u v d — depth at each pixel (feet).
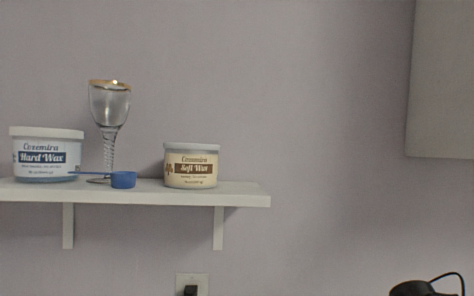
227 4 1.699
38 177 1.285
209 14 1.693
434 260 1.936
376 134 1.840
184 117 1.717
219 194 1.241
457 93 1.453
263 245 1.814
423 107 1.697
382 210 1.877
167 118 1.707
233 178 1.768
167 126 1.710
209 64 1.711
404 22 1.811
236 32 1.715
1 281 1.675
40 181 1.295
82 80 1.648
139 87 1.681
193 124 1.724
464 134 1.401
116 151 1.691
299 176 1.808
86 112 1.661
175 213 1.748
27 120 1.633
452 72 1.491
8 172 1.641
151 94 1.690
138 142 1.700
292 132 1.786
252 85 1.744
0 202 1.647
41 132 1.259
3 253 1.666
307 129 1.794
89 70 1.648
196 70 1.706
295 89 1.771
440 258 1.939
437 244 1.930
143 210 1.728
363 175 1.849
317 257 1.854
